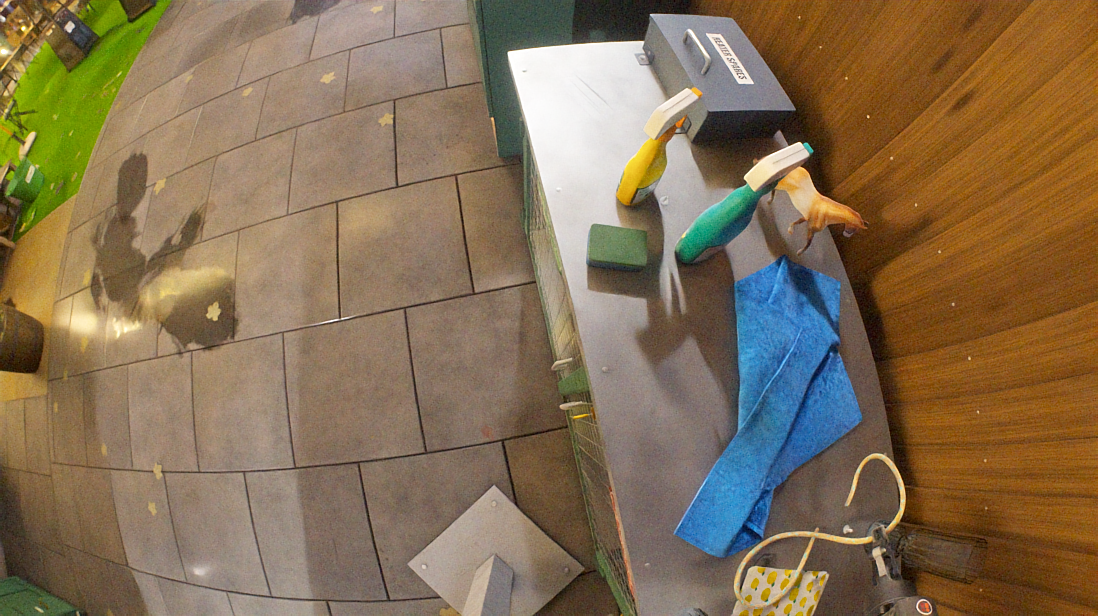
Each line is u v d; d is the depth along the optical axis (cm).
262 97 190.5
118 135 189.2
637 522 50.4
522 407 143.1
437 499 131.8
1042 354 25.2
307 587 116.9
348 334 149.6
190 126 186.1
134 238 161.6
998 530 28.1
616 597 90.4
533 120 70.6
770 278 61.7
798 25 63.9
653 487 52.0
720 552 47.7
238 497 126.3
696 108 64.8
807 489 51.2
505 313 153.7
